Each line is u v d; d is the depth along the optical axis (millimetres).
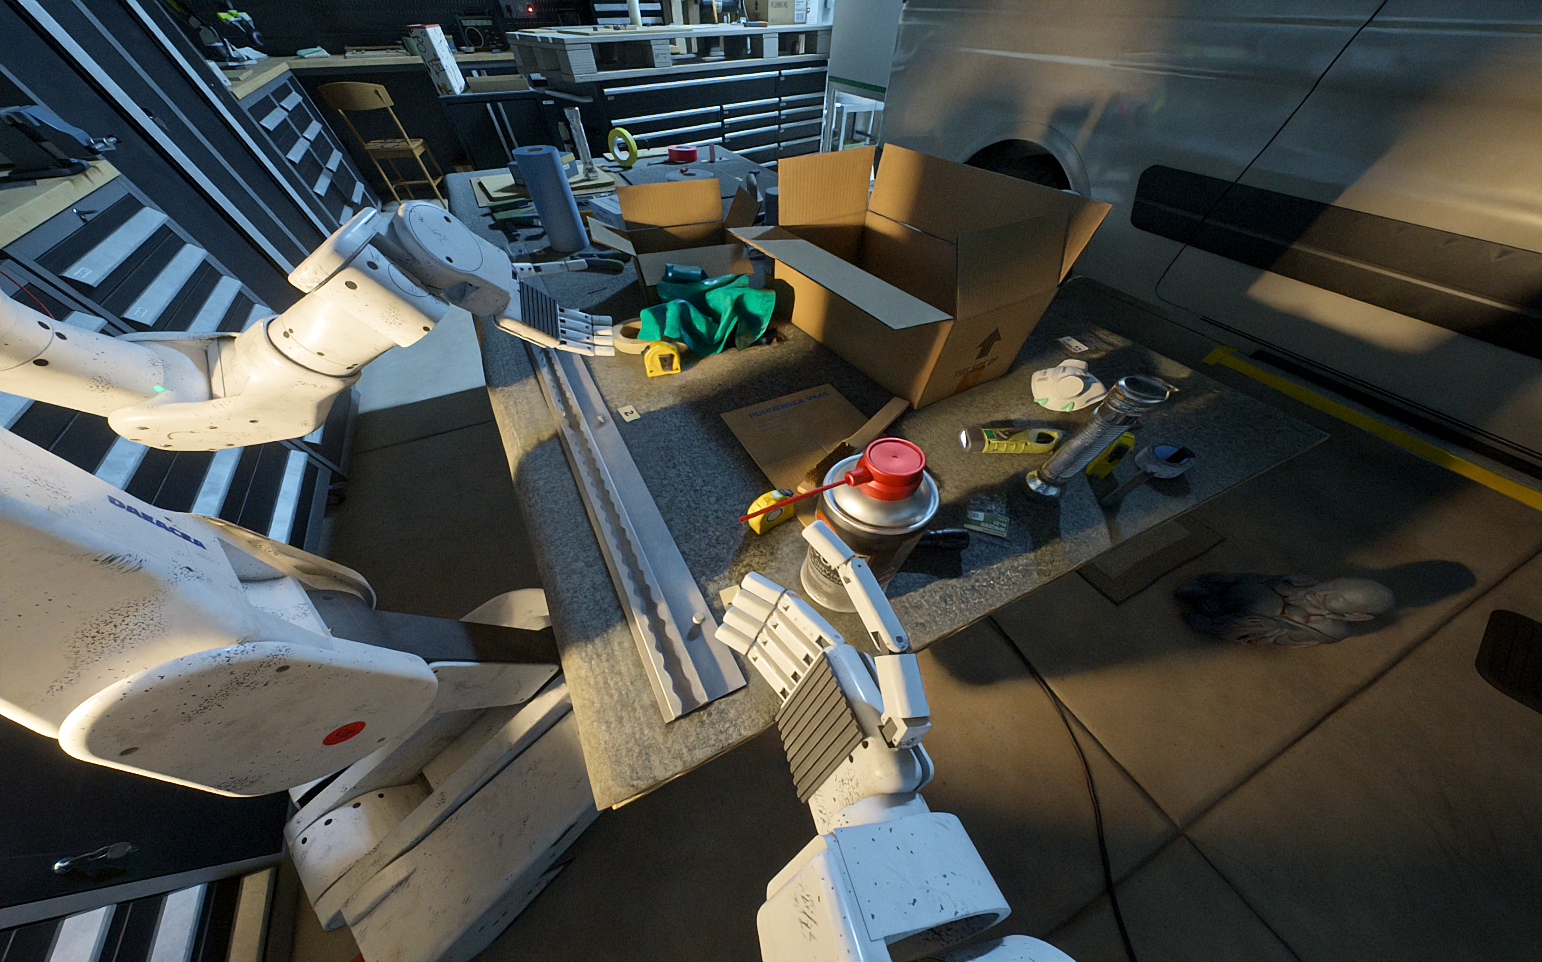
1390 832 938
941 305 792
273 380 443
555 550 519
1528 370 1032
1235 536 1448
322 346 427
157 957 643
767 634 300
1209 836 935
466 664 546
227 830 796
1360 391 1308
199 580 291
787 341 828
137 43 1533
